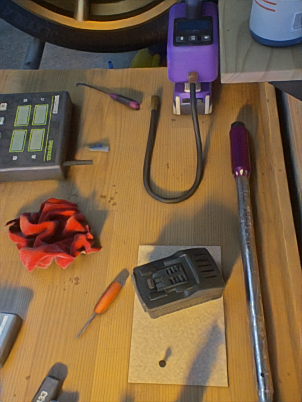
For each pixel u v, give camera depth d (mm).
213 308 712
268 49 522
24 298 749
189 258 689
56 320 723
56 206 822
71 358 687
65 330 713
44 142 889
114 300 734
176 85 933
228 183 854
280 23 494
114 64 2422
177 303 675
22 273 776
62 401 655
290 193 850
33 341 707
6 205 863
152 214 826
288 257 691
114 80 1049
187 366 665
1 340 683
